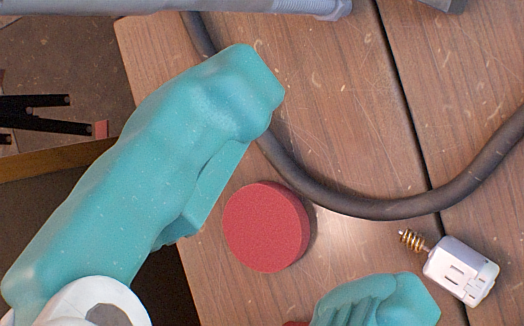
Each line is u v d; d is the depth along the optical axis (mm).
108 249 117
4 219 890
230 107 146
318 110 416
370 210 398
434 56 380
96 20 1624
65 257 111
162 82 465
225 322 468
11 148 1813
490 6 362
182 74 150
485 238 381
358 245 416
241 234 440
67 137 1714
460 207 385
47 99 1141
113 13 245
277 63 425
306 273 435
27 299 111
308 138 422
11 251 893
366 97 402
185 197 133
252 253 439
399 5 385
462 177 371
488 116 371
